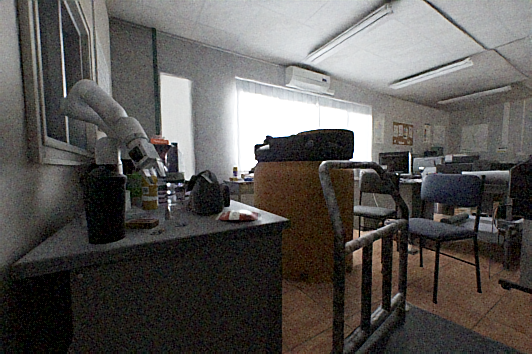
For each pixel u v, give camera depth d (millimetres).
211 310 611
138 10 2366
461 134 6846
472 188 1497
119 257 477
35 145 566
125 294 502
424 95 5311
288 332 1163
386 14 2366
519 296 1461
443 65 3734
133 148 689
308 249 1639
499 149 6085
